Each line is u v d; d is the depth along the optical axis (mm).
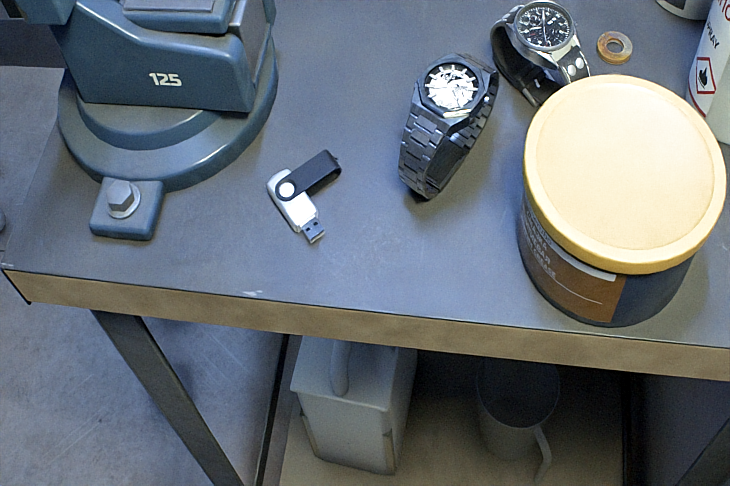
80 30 480
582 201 419
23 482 1346
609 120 444
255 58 527
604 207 416
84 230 529
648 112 444
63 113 559
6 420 1407
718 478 668
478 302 476
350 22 602
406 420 1145
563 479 1090
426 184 489
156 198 521
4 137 1750
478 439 1130
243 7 496
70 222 533
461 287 482
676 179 421
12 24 518
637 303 437
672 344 454
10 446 1381
